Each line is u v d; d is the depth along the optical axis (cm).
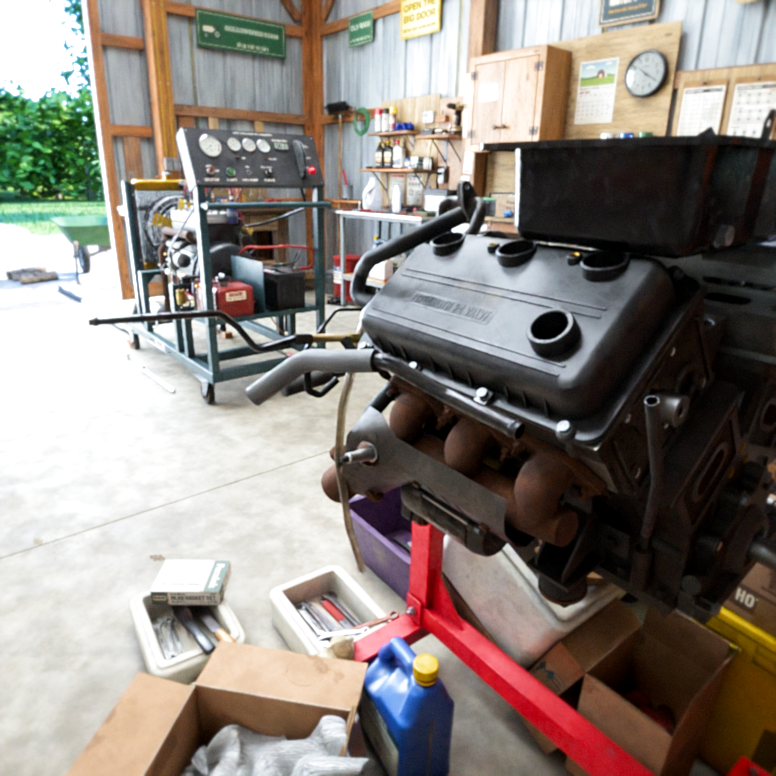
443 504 75.2
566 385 46.7
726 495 62.4
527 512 57.3
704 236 47.4
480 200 75.7
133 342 371.6
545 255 57.8
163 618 141.8
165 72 456.9
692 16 292.0
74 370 331.2
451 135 405.4
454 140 431.2
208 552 172.0
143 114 478.2
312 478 216.8
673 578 63.8
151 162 495.5
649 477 55.7
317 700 101.3
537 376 48.9
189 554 170.8
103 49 446.5
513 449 58.9
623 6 314.2
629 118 325.7
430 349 59.6
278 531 183.4
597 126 341.8
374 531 155.8
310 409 282.1
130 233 345.7
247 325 370.2
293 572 164.2
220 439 247.3
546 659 108.3
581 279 53.0
